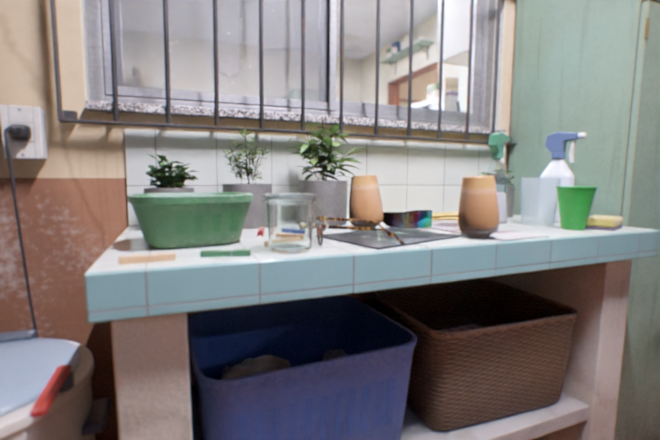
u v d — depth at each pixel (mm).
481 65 1360
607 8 1017
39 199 859
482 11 1333
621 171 1001
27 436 533
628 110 980
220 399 604
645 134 979
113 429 971
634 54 962
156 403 538
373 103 1216
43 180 858
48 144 854
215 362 920
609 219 861
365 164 1146
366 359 696
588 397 936
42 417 544
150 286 481
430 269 641
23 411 530
